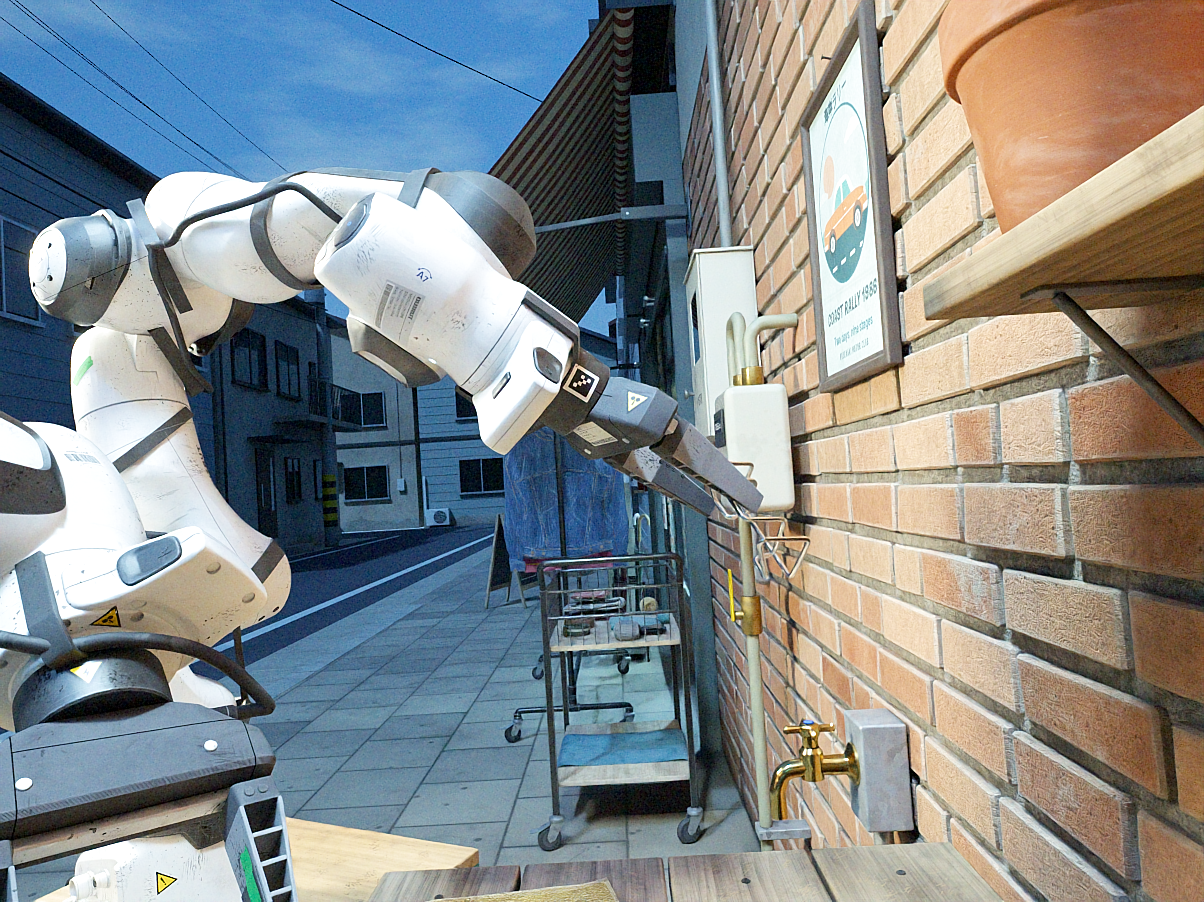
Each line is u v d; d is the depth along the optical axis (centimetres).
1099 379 62.2
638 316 622.4
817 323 133.2
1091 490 62.2
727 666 298.7
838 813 148.0
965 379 83.7
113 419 82.8
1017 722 78.9
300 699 465.1
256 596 43.9
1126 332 57.1
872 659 121.8
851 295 116.6
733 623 277.0
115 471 49.7
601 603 302.4
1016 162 44.0
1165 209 32.3
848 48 109.9
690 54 290.9
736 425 151.2
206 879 79.3
